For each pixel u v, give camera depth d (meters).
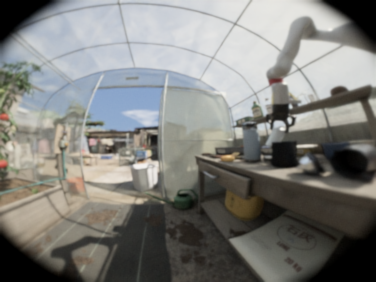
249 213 0.420
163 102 1.135
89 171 1.835
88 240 0.224
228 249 0.271
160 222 0.574
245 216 0.424
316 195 0.084
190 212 0.748
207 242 0.352
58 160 0.581
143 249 0.269
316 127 0.423
